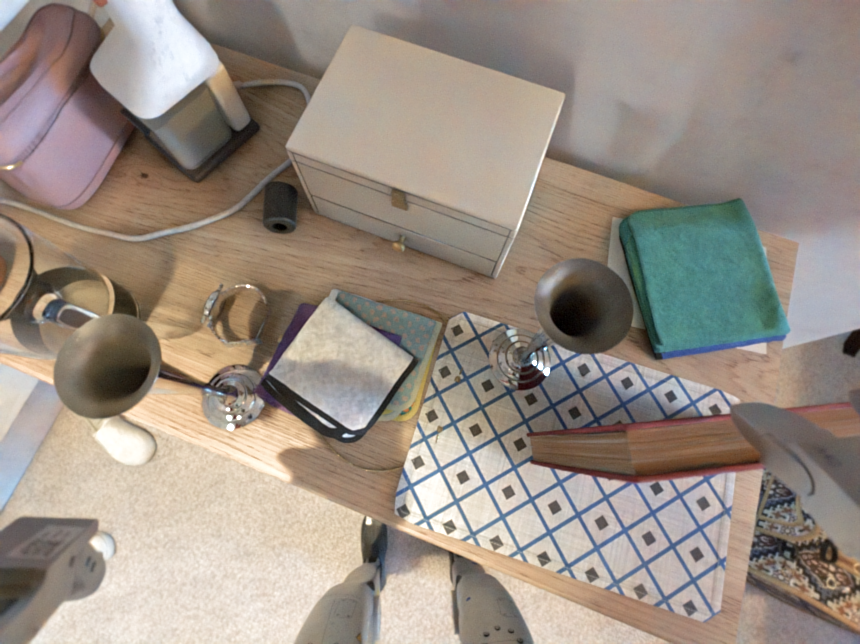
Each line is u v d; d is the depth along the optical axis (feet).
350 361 1.318
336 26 1.540
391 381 1.331
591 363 1.428
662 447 0.715
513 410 1.383
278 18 1.604
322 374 1.304
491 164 1.204
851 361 4.354
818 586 2.974
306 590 3.720
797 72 1.132
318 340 1.334
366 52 1.295
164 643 3.597
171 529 3.821
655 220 1.542
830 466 0.509
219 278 1.486
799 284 1.901
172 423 1.358
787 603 3.628
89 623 3.622
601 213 1.583
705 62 1.193
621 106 1.415
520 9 1.246
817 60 1.090
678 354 1.435
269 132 1.642
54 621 3.621
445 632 3.661
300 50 1.711
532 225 1.564
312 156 1.203
